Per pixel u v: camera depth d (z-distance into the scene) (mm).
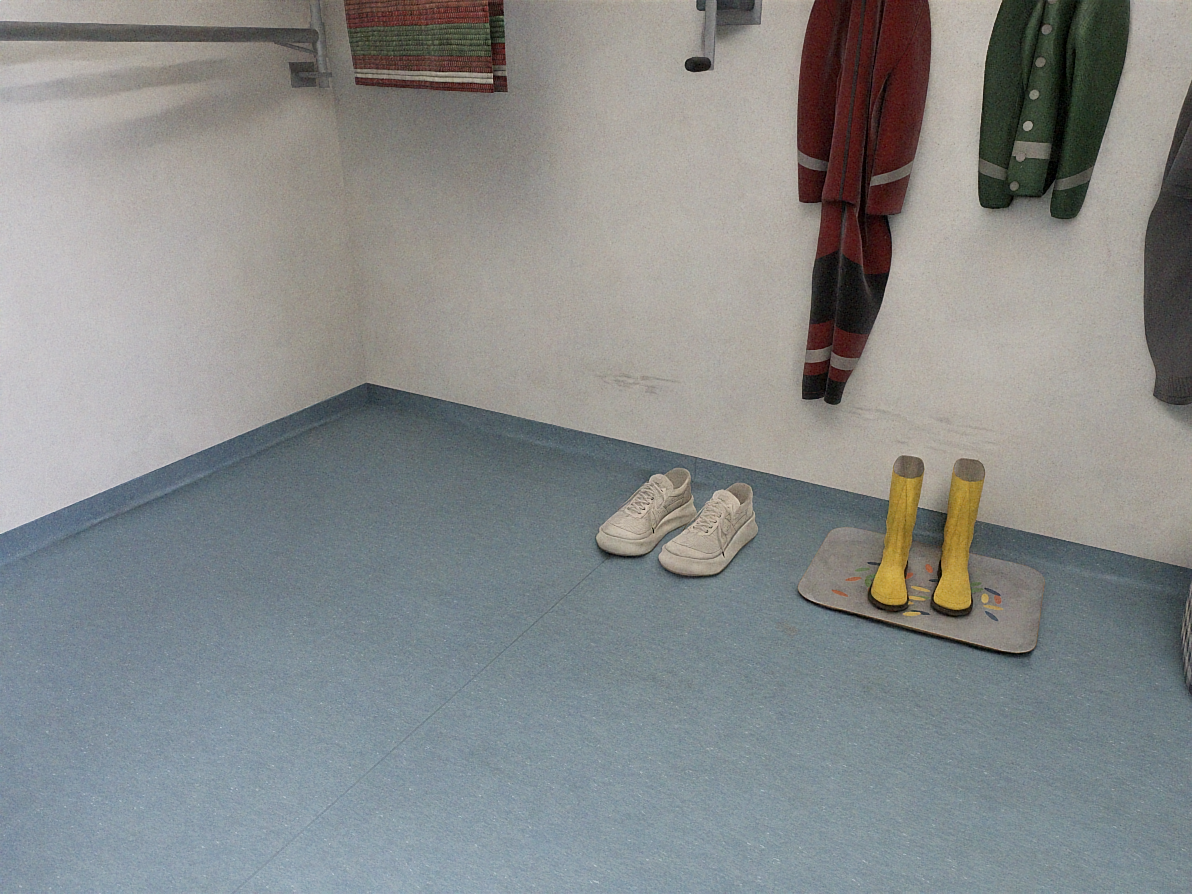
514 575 1865
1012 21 1570
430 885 1177
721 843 1236
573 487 2236
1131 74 1536
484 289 2404
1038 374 1776
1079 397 1753
